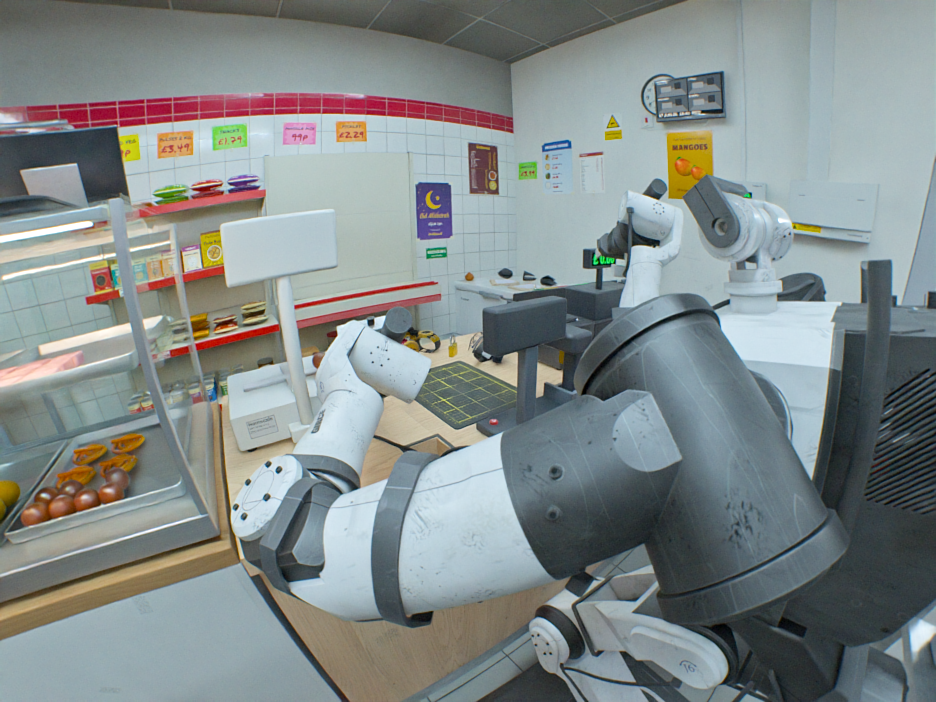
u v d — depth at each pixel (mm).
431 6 1562
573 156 2311
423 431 707
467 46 2127
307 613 481
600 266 1033
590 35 1817
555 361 962
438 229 2566
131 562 331
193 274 1417
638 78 1700
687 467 128
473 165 2568
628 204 585
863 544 154
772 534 97
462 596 162
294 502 204
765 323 220
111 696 302
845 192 999
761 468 111
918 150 768
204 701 403
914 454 128
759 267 265
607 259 1046
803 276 371
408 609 173
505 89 2507
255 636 446
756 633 251
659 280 593
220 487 512
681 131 1627
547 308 620
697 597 106
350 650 563
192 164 1486
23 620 226
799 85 1041
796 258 1325
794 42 981
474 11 1635
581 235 2469
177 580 352
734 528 106
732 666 271
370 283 2358
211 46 1297
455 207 2593
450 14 1664
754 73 1179
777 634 231
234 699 441
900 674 169
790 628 227
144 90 1186
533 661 930
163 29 1121
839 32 833
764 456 113
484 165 2624
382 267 2376
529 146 2602
